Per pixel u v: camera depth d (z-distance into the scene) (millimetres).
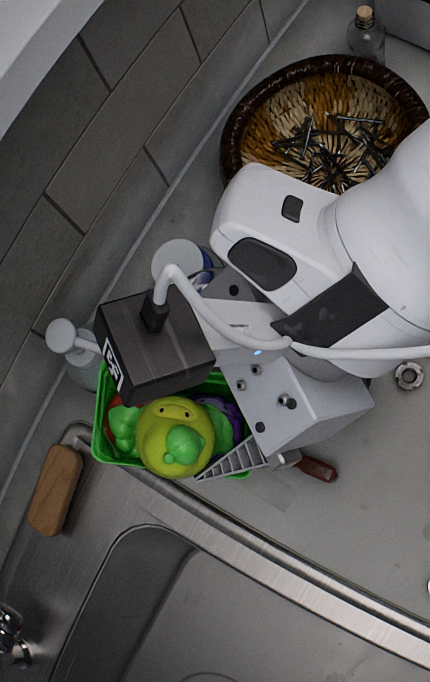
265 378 406
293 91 744
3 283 555
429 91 803
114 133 616
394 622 655
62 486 653
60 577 661
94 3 224
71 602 654
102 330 312
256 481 694
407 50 817
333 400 410
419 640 651
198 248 644
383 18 787
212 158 783
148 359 308
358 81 740
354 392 429
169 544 816
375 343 373
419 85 805
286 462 430
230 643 879
